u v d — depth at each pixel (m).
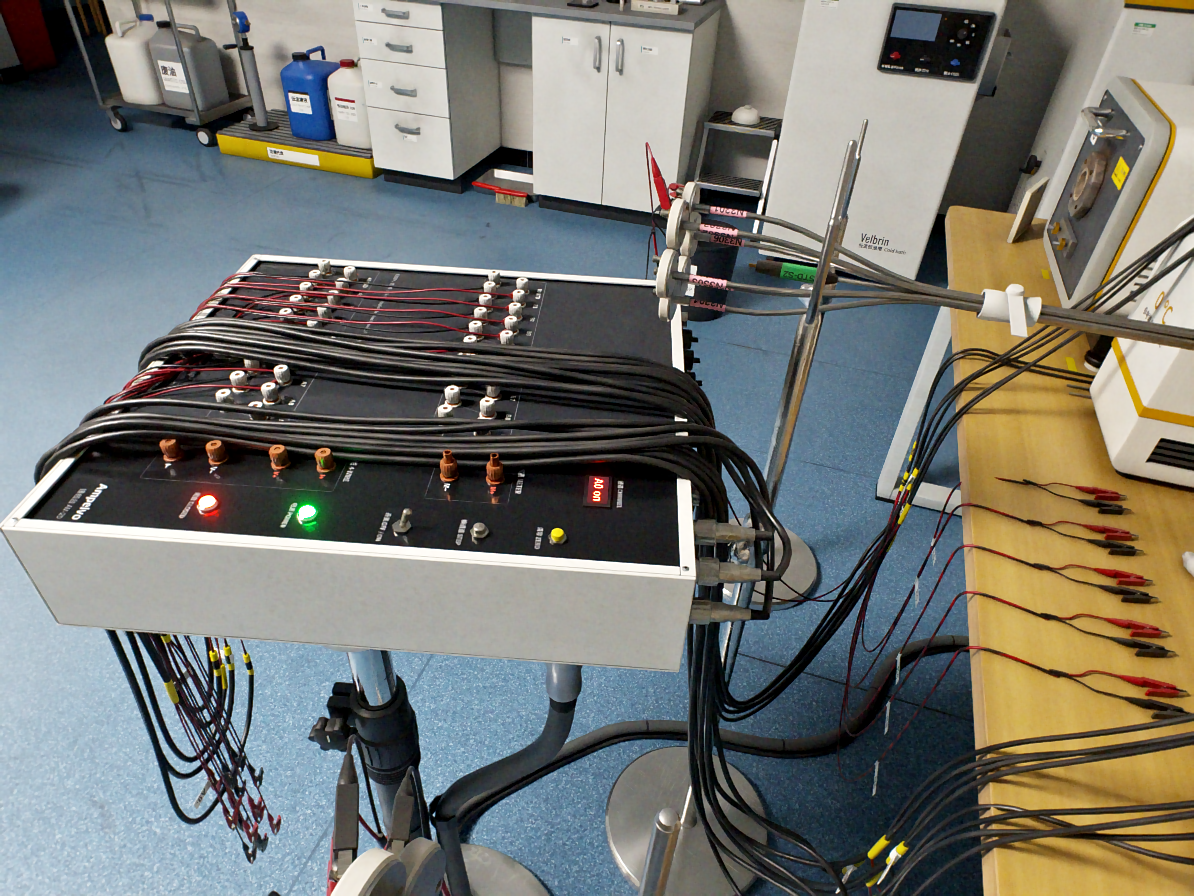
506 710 1.584
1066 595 0.841
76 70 5.177
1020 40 3.104
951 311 1.390
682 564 0.554
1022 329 0.638
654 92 3.124
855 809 1.452
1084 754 0.613
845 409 2.469
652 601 0.561
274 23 4.062
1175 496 0.979
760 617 0.614
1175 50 2.408
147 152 4.021
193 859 1.335
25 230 3.240
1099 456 1.038
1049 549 0.896
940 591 1.884
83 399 2.345
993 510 0.937
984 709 0.728
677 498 0.616
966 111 2.649
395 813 0.323
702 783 0.899
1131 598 0.832
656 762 1.480
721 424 2.379
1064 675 0.755
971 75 2.562
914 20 2.522
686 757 1.490
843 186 0.761
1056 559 0.884
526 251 3.281
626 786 1.440
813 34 2.658
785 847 1.392
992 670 0.761
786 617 1.802
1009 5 3.050
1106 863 0.620
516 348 0.739
